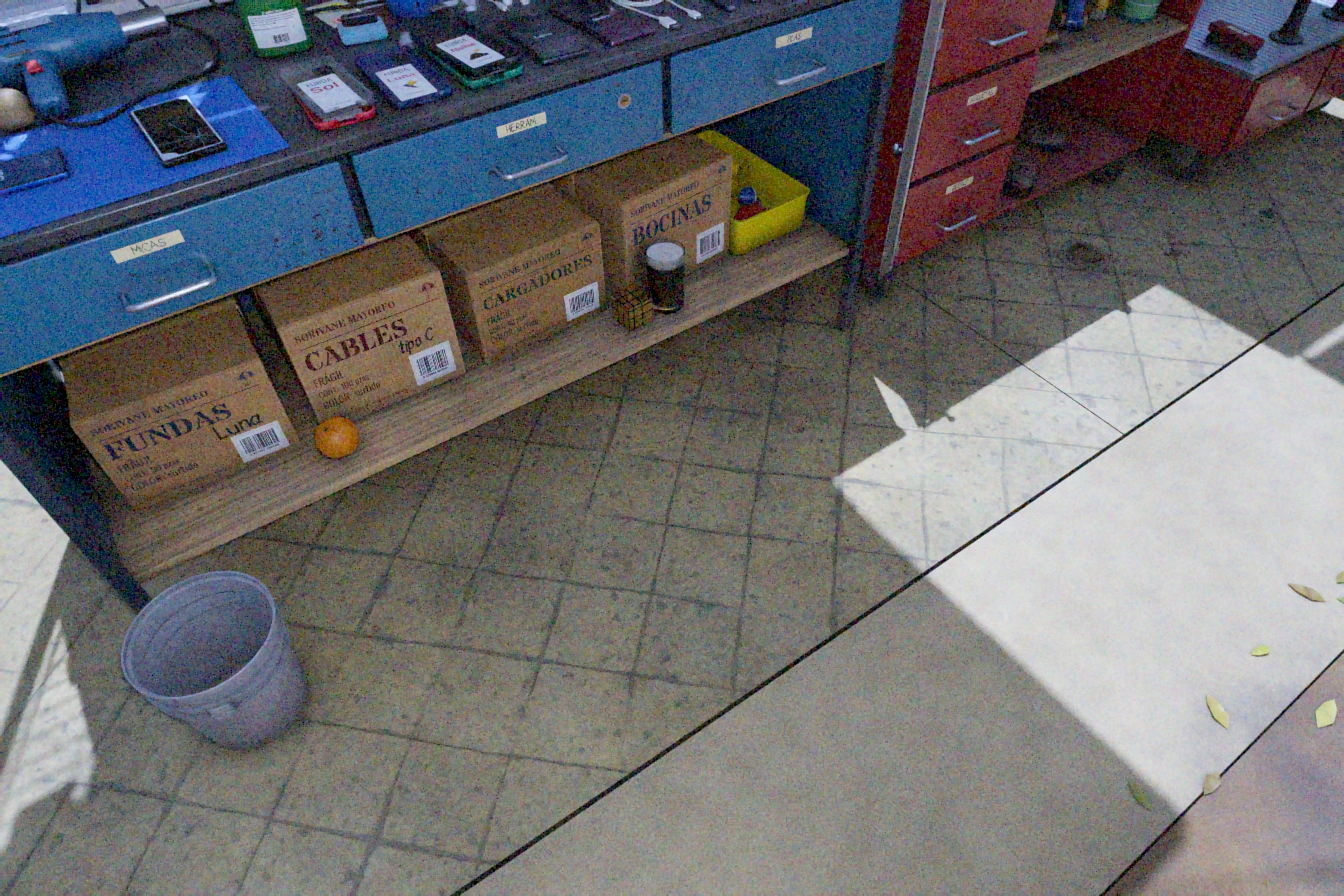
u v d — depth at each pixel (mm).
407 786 1303
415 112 1101
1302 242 2244
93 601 1525
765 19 1321
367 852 1239
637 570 1565
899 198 1780
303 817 1273
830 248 1859
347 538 1616
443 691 1407
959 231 2029
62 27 1137
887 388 1881
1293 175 2468
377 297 1392
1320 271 2160
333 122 1066
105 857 1235
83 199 963
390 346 1465
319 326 1364
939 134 1756
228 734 1286
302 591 1538
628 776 1321
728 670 1430
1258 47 2171
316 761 1329
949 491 1685
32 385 1339
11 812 1278
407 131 1098
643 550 1595
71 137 1059
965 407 1841
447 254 1512
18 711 1386
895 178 1807
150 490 1371
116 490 1413
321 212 1094
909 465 1731
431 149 1129
